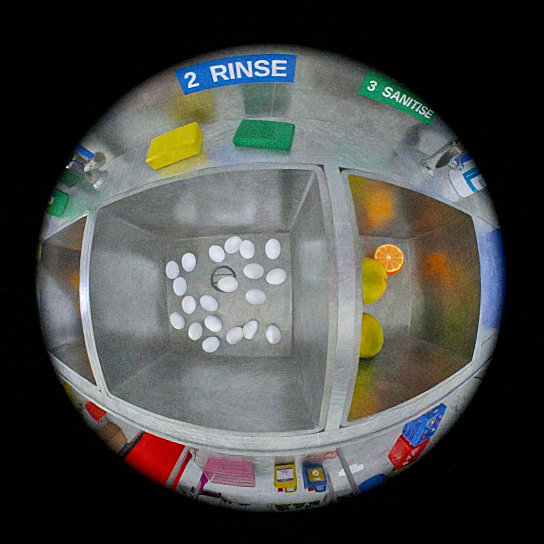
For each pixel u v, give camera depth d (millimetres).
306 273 280
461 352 207
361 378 277
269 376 330
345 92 120
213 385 284
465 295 222
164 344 399
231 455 772
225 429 168
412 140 168
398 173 181
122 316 257
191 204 257
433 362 241
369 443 957
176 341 437
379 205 256
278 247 410
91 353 169
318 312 213
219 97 136
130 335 272
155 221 299
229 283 401
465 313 217
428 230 335
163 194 207
